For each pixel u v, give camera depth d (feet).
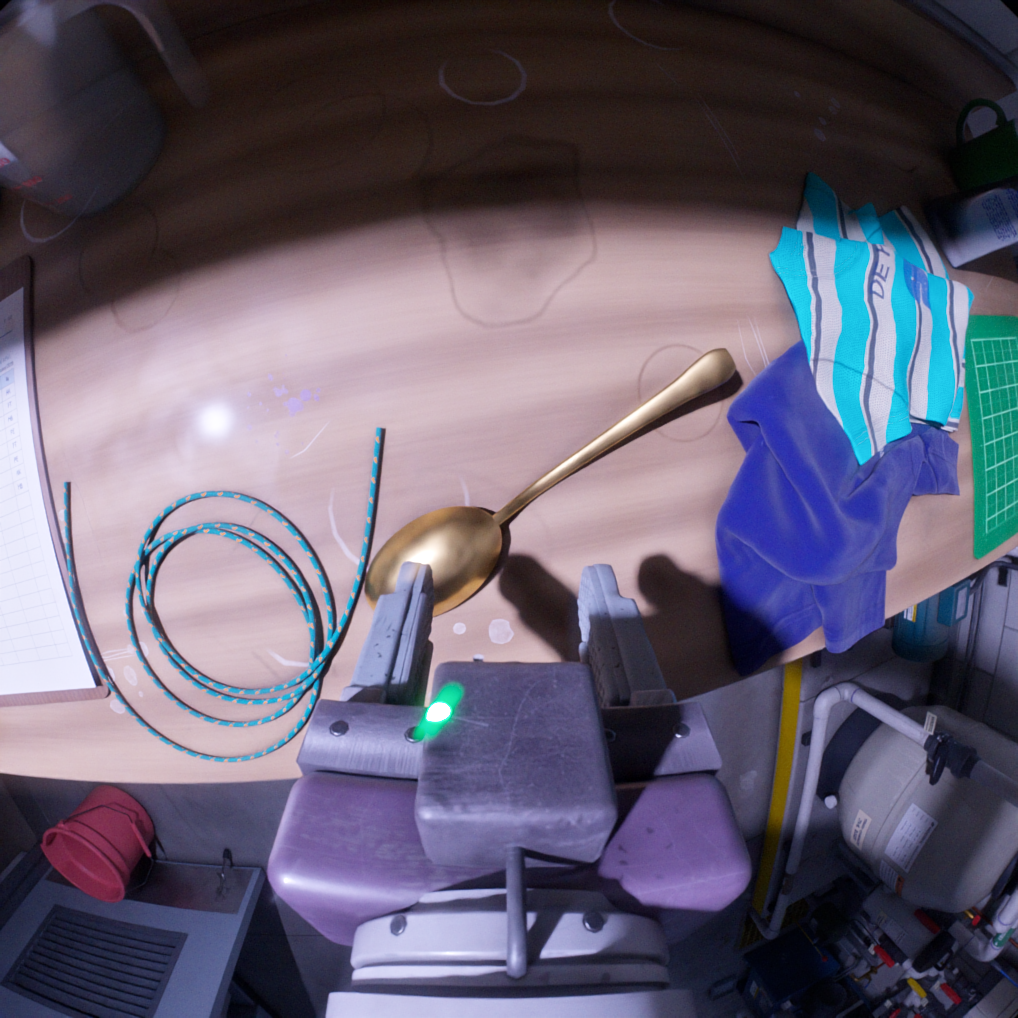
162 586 0.779
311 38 0.654
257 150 0.689
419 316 0.784
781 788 4.488
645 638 0.467
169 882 3.492
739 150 0.811
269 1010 4.320
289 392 0.771
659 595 0.912
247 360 0.752
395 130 0.723
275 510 0.794
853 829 3.402
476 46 0.709
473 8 0.688
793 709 4.266
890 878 2.779
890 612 1.026
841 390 0.883
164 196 0.672
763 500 0.822
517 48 0.720
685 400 0.781
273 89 0.668
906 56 0.706
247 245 0.720
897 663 4.306
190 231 0.696
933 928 2.524
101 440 0.724
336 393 0.783
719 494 0.902
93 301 0.680
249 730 0.838
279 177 0.707
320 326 0.763
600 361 0.836
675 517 0.895
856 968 4.963
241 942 2.995
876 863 3.011
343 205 0.735
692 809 0.261
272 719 0.829
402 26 0.678
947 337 0.873
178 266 0.703
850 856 4.406
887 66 0.788
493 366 0.813
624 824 0.256
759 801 4.740
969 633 3.899
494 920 0.186
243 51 0.635
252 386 0.760
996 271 0.969
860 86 0.821
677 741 0.316
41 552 0.713
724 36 0.760
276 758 0.853
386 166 0.734
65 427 0.706
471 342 0.802
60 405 0.697
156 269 0.696
